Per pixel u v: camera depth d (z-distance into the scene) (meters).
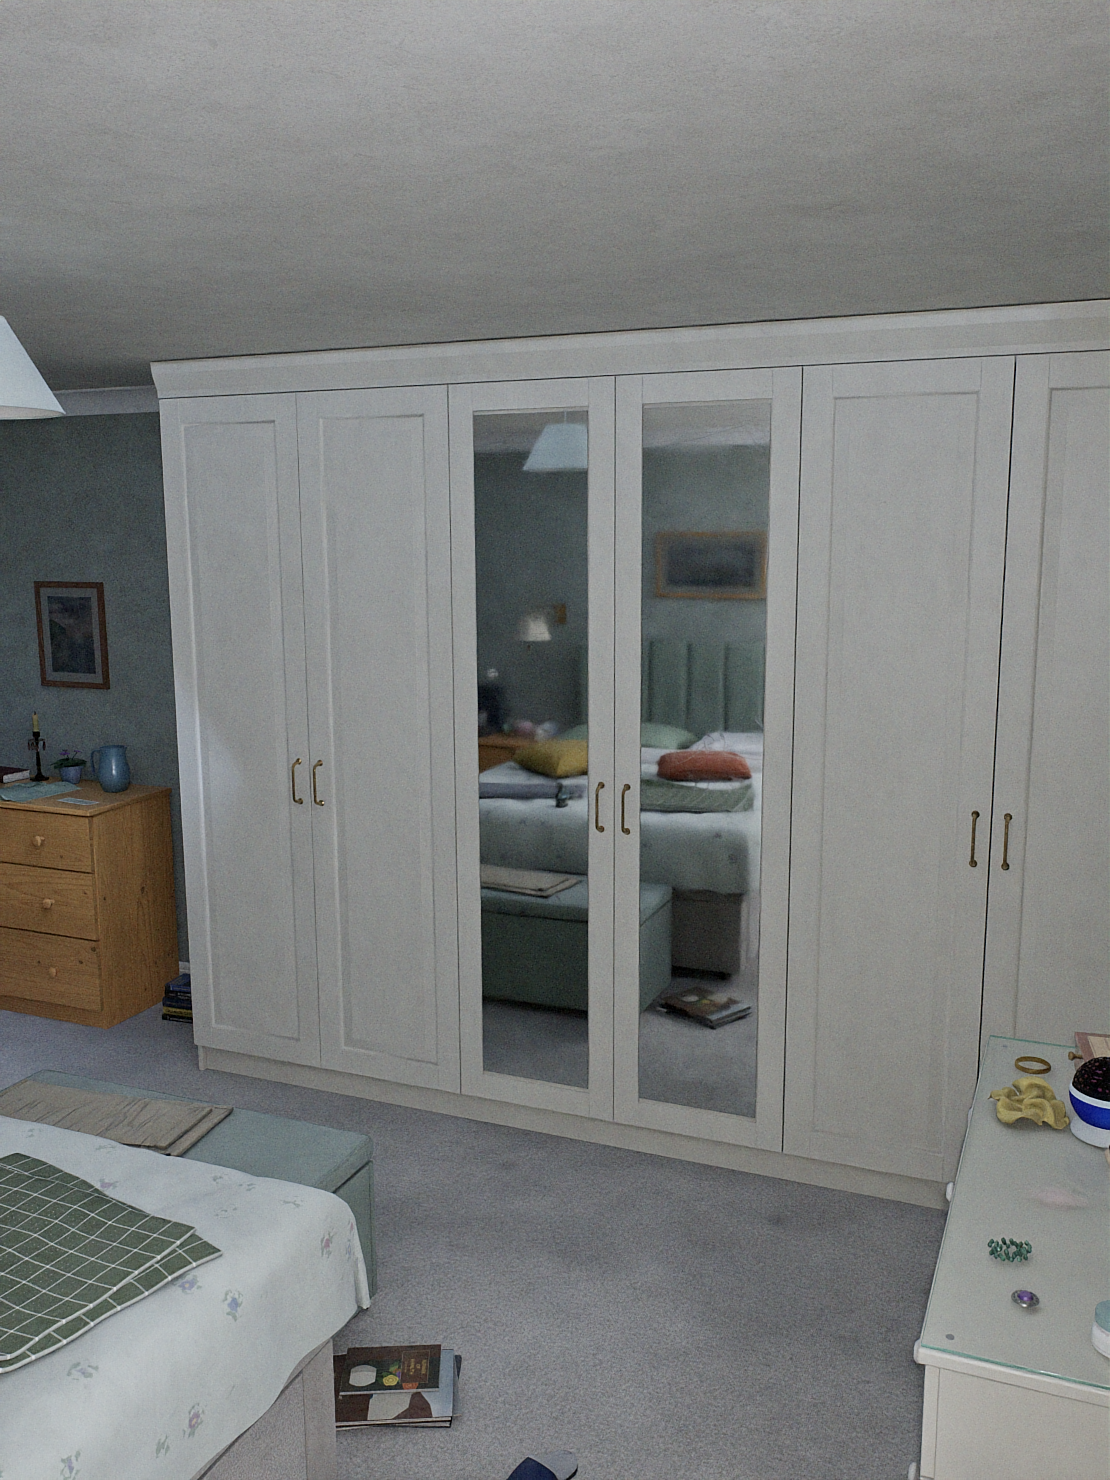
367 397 3.732
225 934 4.244
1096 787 3.129
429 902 3.924
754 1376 2.807
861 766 3.343
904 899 3.354
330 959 4.093
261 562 3.963
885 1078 3.448
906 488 3.192
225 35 1.338
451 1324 2.995
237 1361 2.039
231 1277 2.076
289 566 3.924
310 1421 2.341
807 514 3.295
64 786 4.956
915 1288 3.128
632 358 3.399
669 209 2.087
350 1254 2.366
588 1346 2.912
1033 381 3.042
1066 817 3.167
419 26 1.316
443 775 3.829
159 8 1.268
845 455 3.239
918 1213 3.467
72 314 3.095
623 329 3.372
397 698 3.850
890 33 1.341
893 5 1.268
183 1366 1.931
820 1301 3.077
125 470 4.871
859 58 1.412
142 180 1.898
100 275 2.615
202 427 3.977
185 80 1.473
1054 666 3.124
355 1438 2.622
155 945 4.980
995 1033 3.315
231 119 1.615
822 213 2.119
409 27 1.319
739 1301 3.078
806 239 2.312
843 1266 3.221
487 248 2.376
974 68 1.445
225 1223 2.207
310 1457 2.349
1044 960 3.240
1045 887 3.212
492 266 2.542
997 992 3.297
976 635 3.181
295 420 3.836
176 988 4.812
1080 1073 2.281
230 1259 2.104
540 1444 2.603
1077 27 1.327
